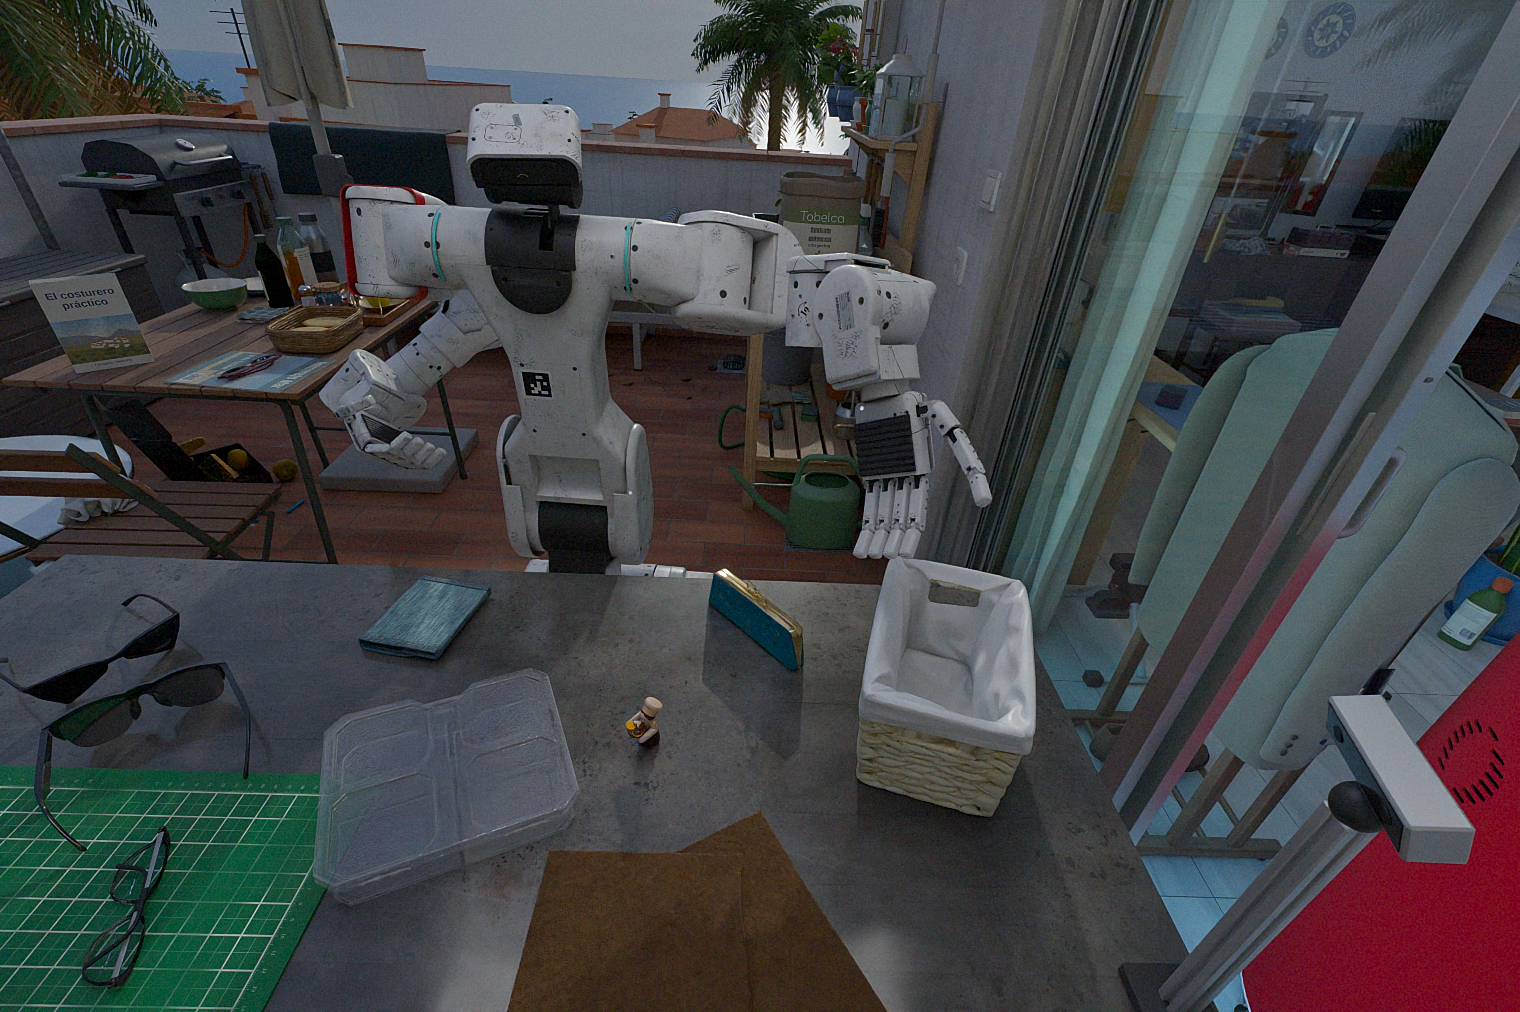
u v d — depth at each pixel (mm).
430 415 3105
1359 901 974
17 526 1575
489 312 876
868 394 681
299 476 2598
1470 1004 829
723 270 861
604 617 886
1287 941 1105
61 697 719
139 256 2927
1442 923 854
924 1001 532
